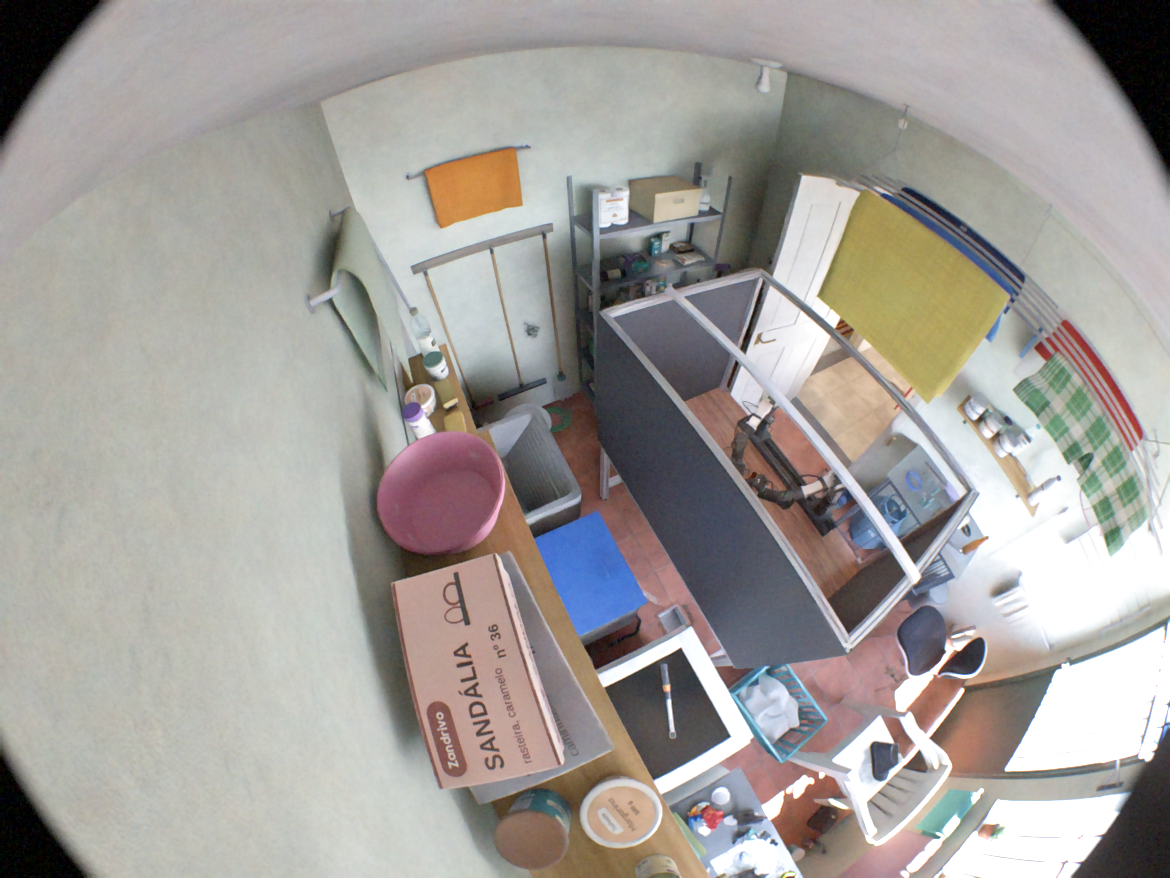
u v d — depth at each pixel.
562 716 0.427
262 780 0.136
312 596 0.337
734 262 2.844
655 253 2.333
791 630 0.935
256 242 0.412
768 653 1.111
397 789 0.274
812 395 3.231
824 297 0.974
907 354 0.775
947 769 0.872
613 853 0.380
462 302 2.168
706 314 1.717
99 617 0.080
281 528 0.332
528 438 2.144
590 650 2.192
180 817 0.056
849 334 3.720
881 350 0.855
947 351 0.650
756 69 1.463
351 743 0.261
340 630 0.360
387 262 1.746
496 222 1.856
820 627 0.796
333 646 0.330
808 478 2.760
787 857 0.824
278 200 0.513
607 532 1.728
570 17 0.294
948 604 1.888
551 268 2.252
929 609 1.686
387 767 0.287
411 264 1.824
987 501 1.490
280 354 0.449
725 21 0.239
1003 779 0.546
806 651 0.883
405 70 0.882
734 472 1.019
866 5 0.064
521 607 0.513
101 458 0.115
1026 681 0.975
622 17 0.295
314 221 0.744
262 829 0.104
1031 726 0.651
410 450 0.708
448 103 1.234
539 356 2.811
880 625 2.051
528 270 2.195
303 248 0.634
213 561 0.208
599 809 0.384
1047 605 1.001
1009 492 1.314
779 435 3.000
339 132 1.109
